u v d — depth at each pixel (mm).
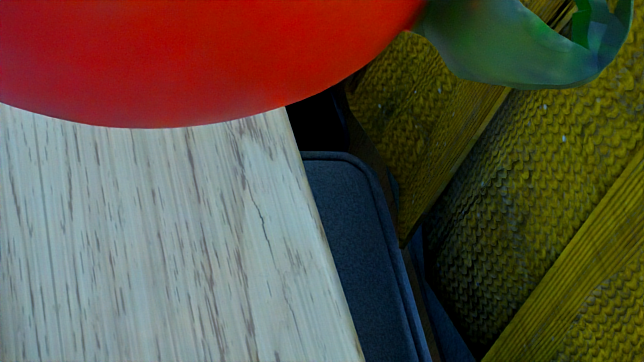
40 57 81
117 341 318
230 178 368
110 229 344
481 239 500
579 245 430
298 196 369
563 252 436
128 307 326
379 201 756
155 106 89
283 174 374
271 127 388
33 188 348
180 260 341
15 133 361
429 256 548
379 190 765
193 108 91
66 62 82
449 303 530
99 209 348
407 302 703
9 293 321
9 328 313
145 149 369
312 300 342
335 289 347
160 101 88
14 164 353
